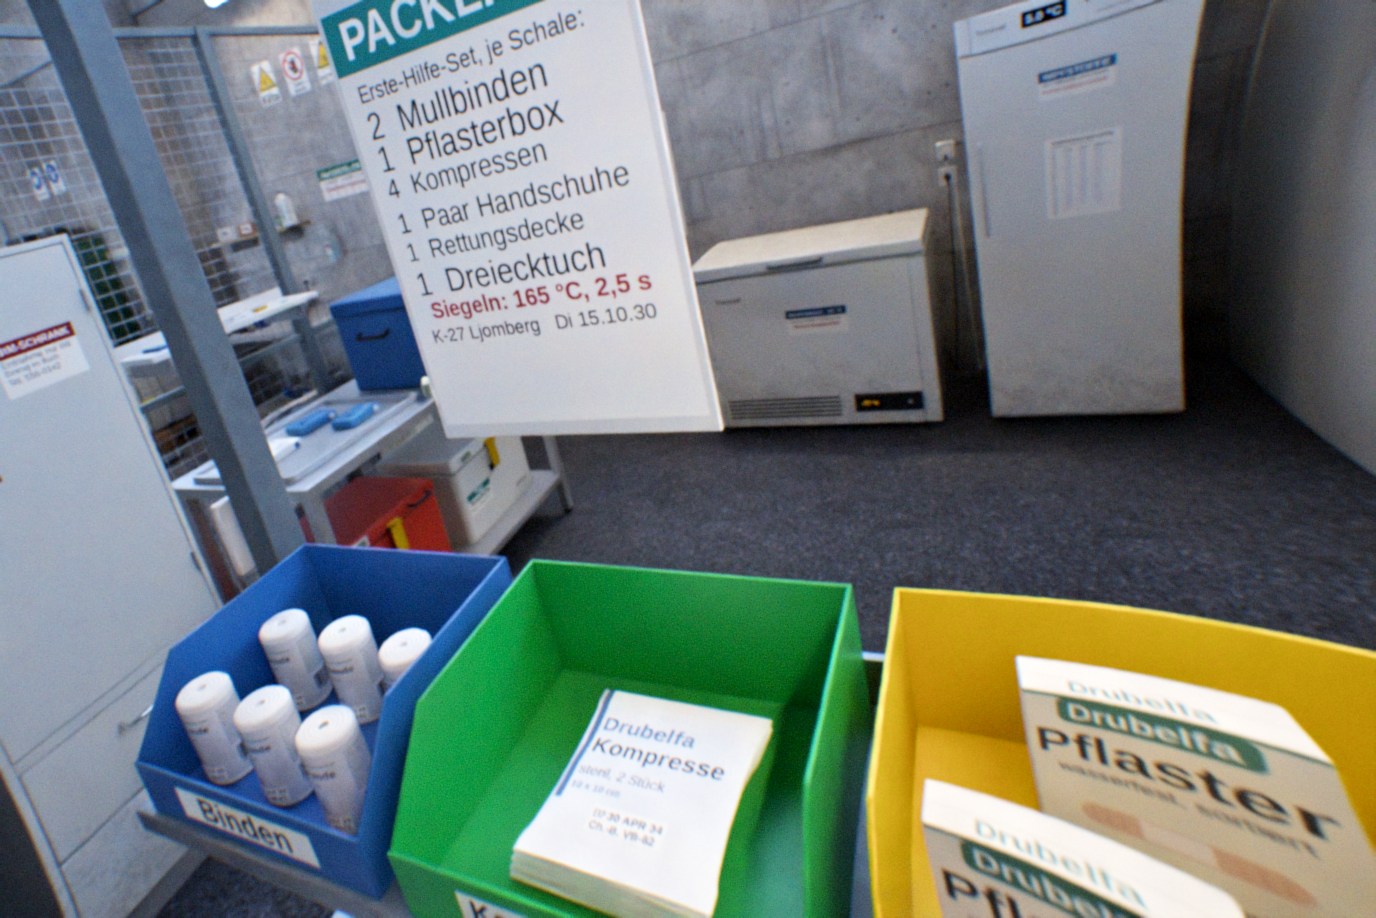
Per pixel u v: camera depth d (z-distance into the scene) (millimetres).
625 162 436
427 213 516
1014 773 453
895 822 389
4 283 1769
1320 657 388
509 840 495
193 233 6034
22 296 1799
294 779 569
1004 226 2936
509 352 525
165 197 684
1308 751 336
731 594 531
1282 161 2788
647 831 435
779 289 3456
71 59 634
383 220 536
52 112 6631
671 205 433
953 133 3512
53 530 1818
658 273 451
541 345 510
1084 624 425
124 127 656
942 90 3472
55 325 1858
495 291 512
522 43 440
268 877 539
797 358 3532
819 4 3582
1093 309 2895
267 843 531
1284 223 2777
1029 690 371
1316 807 342
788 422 3668
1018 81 2753
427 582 686
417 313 553
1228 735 342
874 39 3527
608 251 461
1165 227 2717
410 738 479
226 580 2611
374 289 3030
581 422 518
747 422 3770
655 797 455
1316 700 396
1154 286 2788
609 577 580
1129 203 2734
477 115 471
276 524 759
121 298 7012
